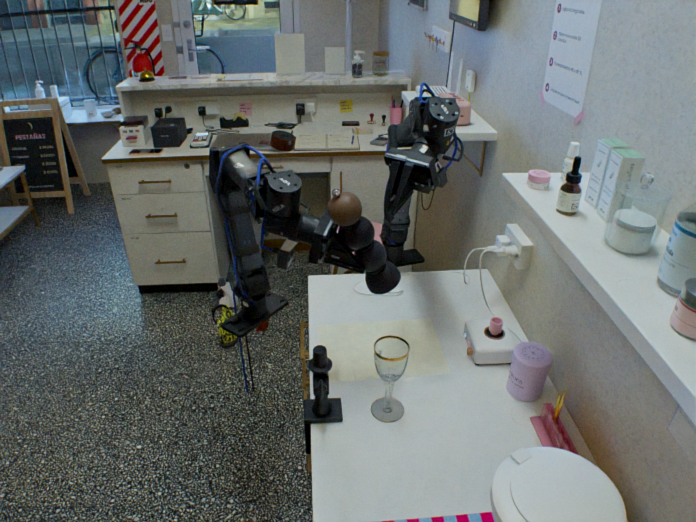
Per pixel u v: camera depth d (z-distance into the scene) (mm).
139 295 2762
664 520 749
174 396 2125
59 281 2874
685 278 577
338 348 1247
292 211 948
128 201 2445
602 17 880
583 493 570
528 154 1240
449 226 2003
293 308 2672
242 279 1259
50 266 3016
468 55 1668
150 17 3557
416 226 2646
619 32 833
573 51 988
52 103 3376
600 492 571
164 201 2460
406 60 2729
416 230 2649
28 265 3024
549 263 1150
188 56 3738
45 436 1919
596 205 804
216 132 2637
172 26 3605
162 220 2510
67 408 2049
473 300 1422
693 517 684
